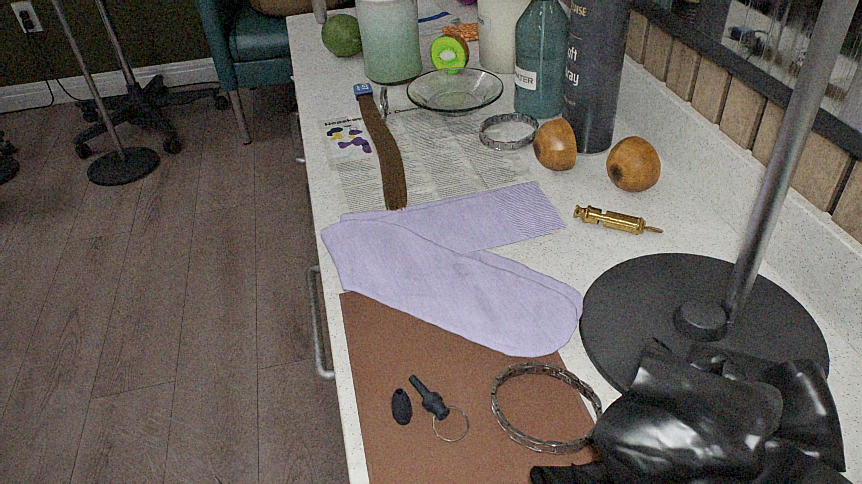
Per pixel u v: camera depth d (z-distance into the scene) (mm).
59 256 1916
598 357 459
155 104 2509
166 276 1814
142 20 2656
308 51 981
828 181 473
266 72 2200
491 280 537
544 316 501
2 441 1402
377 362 480
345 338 504
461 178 675
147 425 1413
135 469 1328
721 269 524
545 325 493
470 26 985
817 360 446
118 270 1847
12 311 1734
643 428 344
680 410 336
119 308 1719
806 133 369
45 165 2354
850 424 418
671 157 663
